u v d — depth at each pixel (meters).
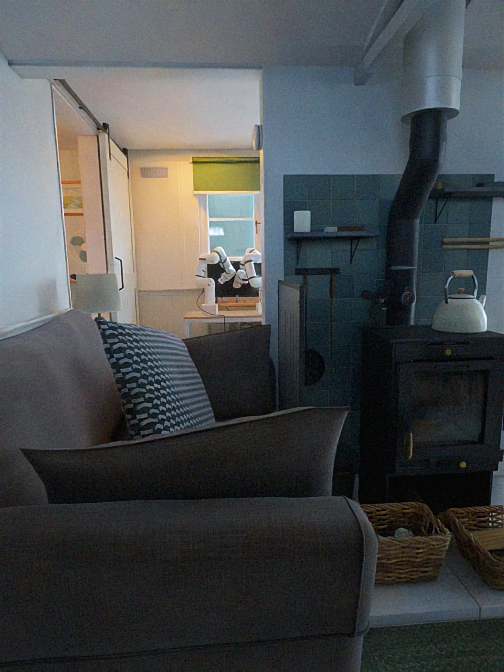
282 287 1.829
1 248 1.620
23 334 1.233
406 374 1.480
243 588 0.680
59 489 0.758
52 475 0.746
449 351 1.472
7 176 1.684
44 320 1.963
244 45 1.687
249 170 3.928
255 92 2.615
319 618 0.715
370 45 1.671
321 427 0.764
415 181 1.639
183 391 1.377
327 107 1.843
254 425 0.777
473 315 1.560
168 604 0.679
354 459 1.718
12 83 1.750
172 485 0.773
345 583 0.692
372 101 1.852
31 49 1.667
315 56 1.758
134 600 0.671
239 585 0.678
